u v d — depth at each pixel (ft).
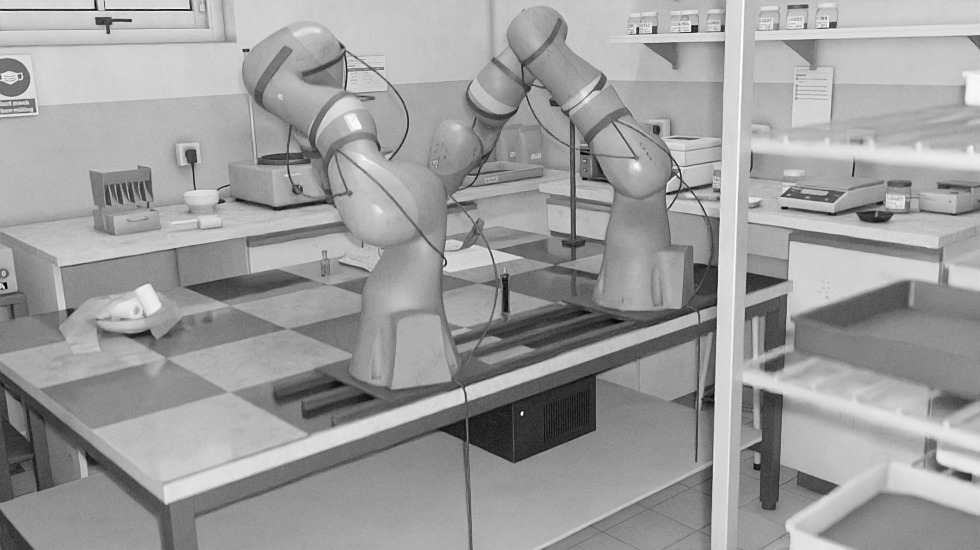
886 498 4.623
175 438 5.955
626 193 7.947
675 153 10.948
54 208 11.257
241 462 5.617
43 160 11.096
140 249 9.785
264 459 5.716
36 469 9.963
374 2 13.599
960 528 4.324
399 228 6.299
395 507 8.428
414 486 8.813
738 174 3.617
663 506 9.927
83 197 11.448
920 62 10.115
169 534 5.476
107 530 8.184
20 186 10.982
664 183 7.943
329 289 9.448
